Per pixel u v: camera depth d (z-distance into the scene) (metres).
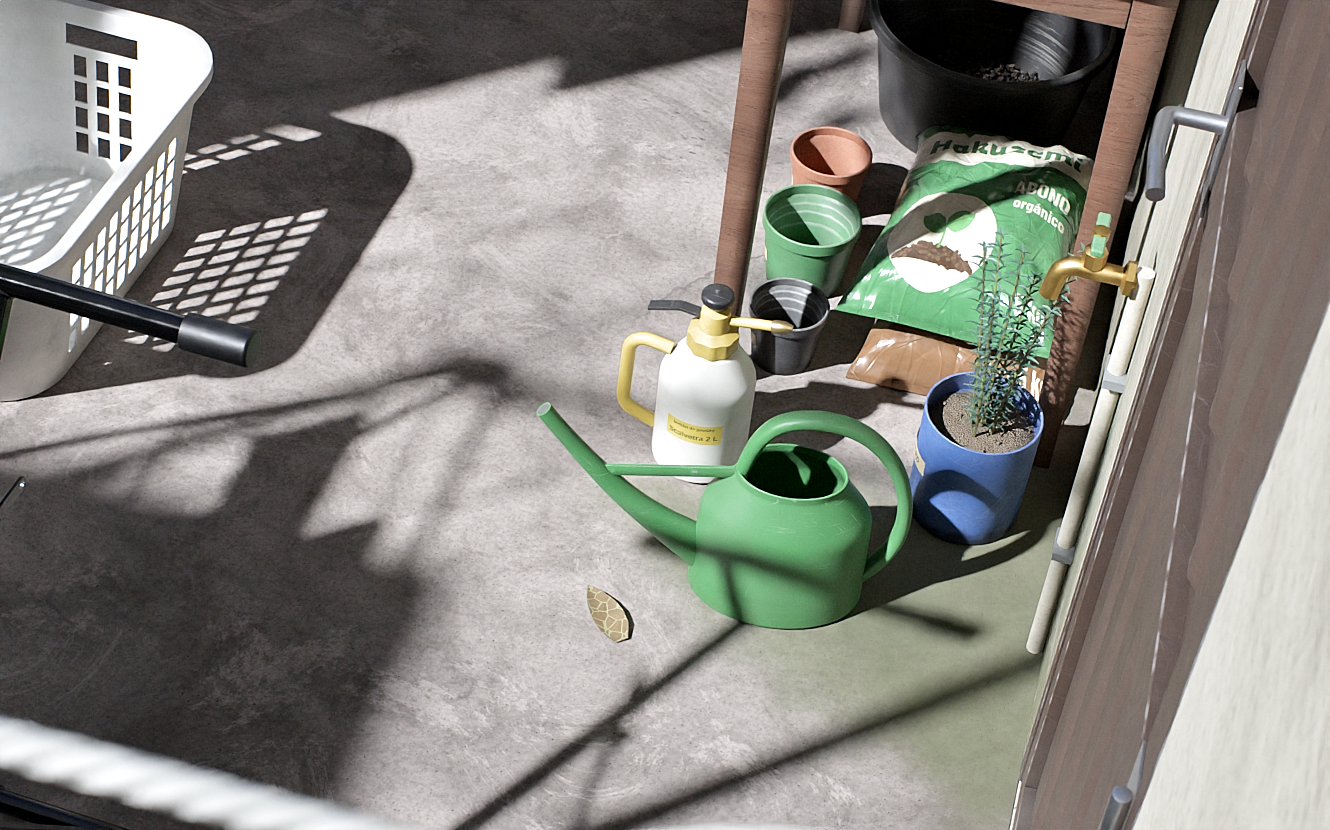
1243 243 1.668
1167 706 1.328
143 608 2.761
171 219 3.226
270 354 3.096
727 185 2.886
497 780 2.625
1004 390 2.836
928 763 2.695
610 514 2.938
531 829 2.581
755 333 3.125
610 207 3.382
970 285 3.065
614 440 3.035
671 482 2.989
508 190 3.390
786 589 2.770
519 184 3.402
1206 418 1.646
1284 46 1.723
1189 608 1.492
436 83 3.563
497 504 2.934
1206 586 1.281
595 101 3.565
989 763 2.703
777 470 2.833
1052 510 3.012
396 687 2.708
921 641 2.830
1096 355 3.239
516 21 3.700
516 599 2.822
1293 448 1.043
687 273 3.290
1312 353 1.058
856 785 2.663
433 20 3.683
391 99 3.524
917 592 2.888
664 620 2.819
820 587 2.776
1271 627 0.975
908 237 3.110
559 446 3.018
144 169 3.026
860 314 3.103
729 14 3.766
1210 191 1.976
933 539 2.956
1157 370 2.163
